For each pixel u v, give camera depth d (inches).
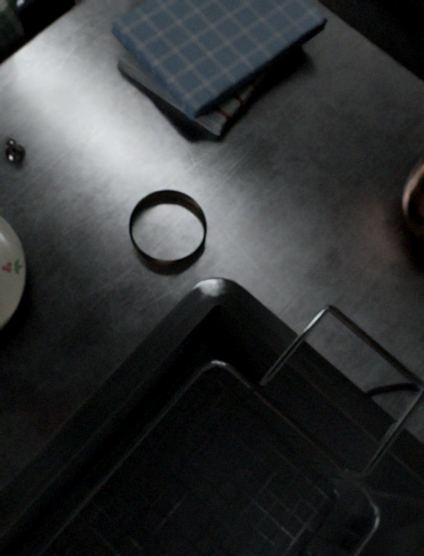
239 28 20.31
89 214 19.25
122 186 19.66
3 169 19.44
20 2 22.40
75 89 20.62
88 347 17.93
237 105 20.27
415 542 10.04
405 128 21.44
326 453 10.74
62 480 10.64
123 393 9.79
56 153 19.80
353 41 22.41
